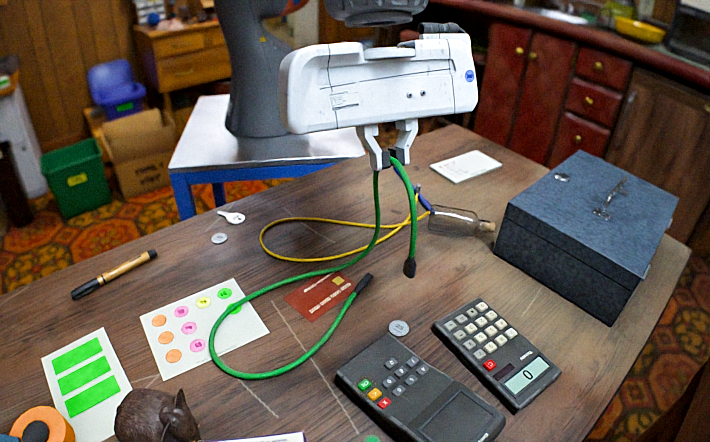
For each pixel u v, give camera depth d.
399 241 0.604
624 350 0.437
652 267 0.560
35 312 0.463
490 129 2.024
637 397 1.125
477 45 2.093
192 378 0.410
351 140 1.008
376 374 0.400
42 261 1.594
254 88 0.963
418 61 0.366
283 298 0.508
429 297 0.515
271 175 0.946
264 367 0.427
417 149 0.846
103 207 1.937
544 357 0.421
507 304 0.505
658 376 1.181
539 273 0.531
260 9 0.867
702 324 1.351
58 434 0.313
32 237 1.725
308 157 0.933
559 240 0.488
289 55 0.339
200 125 1.079
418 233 0.620
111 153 1.824
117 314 0.474
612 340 0.451
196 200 1.997
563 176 0.586
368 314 0.492
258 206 0.669
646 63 1.271
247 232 0.614
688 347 1.267
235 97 0.997
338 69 0.342
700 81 1.113
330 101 0.345
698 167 1.245
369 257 0.575
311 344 0.454
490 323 0.463
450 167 0.776
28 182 1.947
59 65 2.222
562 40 1.533
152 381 0.403
